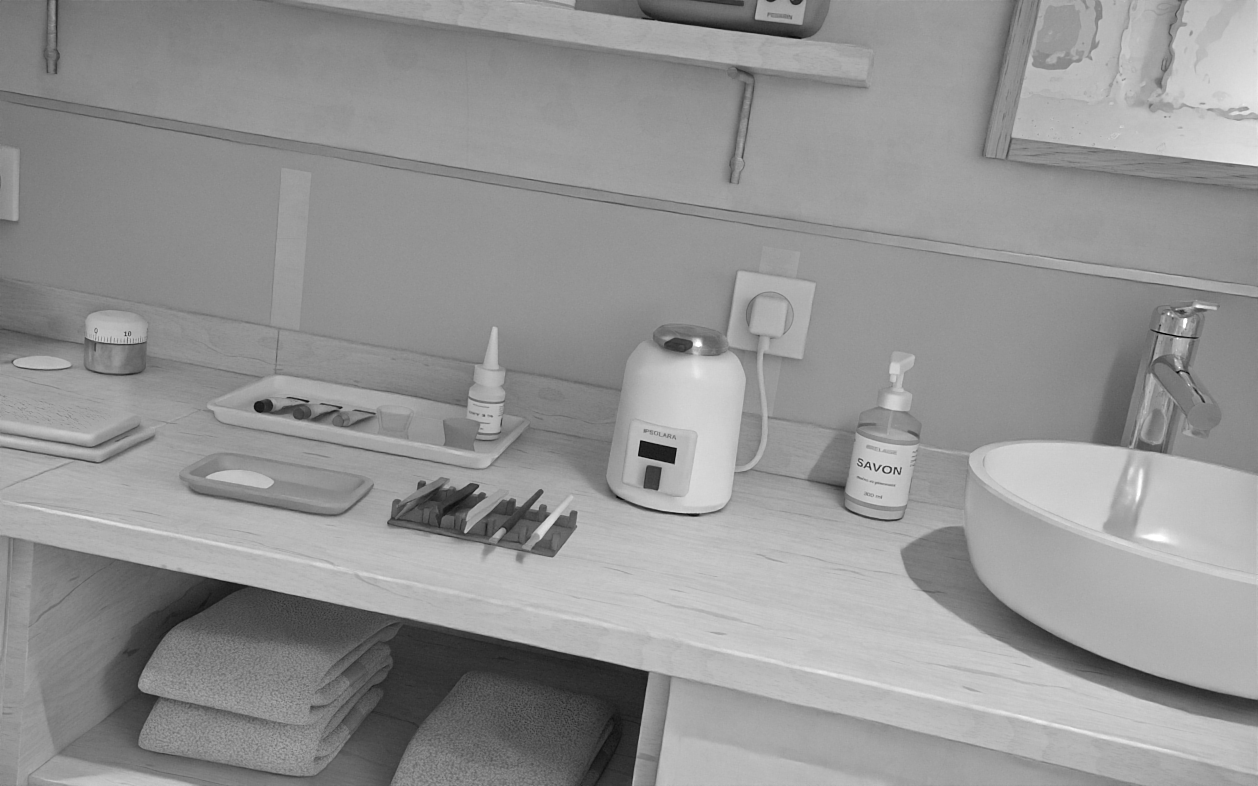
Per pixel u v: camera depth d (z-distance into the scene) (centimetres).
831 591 107.2
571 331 142.6
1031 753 89.6
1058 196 129.8
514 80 138.7
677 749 97.2
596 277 140.8
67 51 148.4
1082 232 130.0
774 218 135.4
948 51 129.3
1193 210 127.7
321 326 148.5
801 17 116.9
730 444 121.6
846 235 134.3
